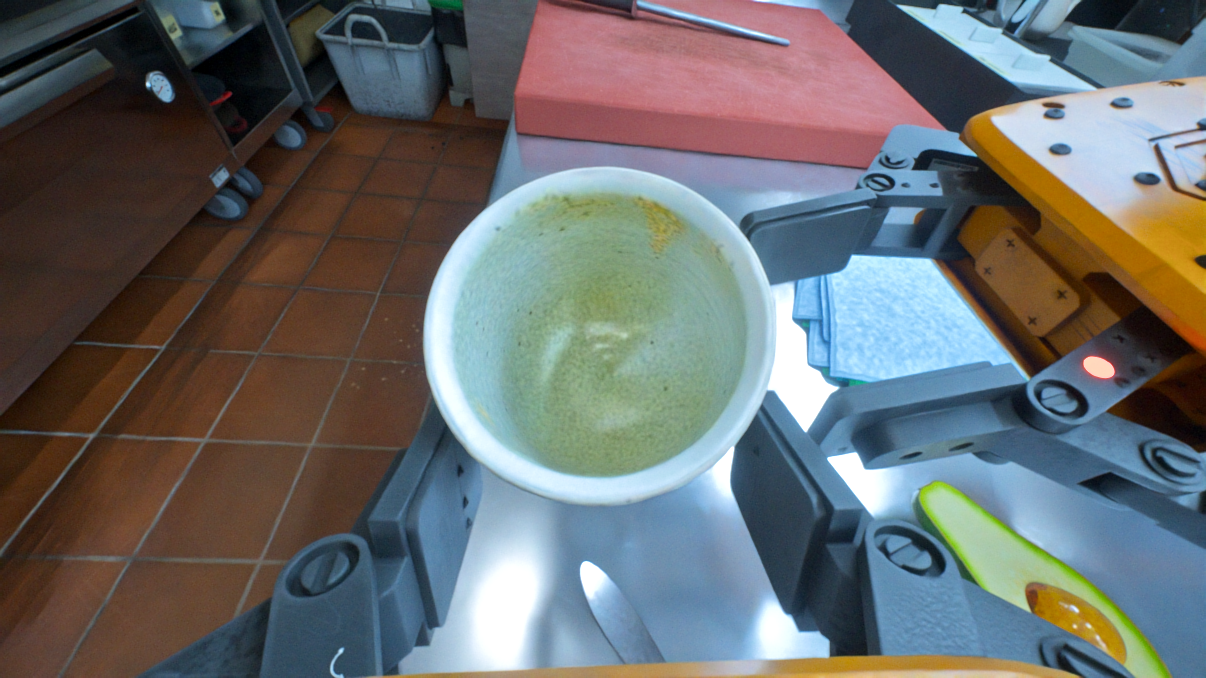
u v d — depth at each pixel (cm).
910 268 37.1
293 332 125.8
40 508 91.5
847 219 13.4
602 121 47.0
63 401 106.1
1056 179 11.0
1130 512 27.4
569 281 15.0
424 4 218.3
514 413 13.9
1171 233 9.5
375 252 149.6
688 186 45.4
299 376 117.3
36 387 107.5
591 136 48.3
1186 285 8.9
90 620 81.3
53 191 91.4
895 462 10.6
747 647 20.6
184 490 96.8
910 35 67.0
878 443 10.0
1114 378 9.4
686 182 45.8
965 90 57.6
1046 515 26.6
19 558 85.8
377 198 168.0
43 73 85.4
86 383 109.5
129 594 84.3
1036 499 27.2
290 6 167.6
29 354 90.6
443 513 8.3
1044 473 10.3
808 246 14.2
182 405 108.7
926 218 14.7
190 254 139.9
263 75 164.4
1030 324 12.5
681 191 9.2
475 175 184.8
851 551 7.3
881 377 30.6
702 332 14.4
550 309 15.5
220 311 127.5
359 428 110.1
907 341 31.7
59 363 112.0
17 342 87.2
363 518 7.9
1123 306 10.7
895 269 36.8
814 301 35.0
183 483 97.6
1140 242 9.5
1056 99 12.9
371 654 5.3
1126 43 64.6
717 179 46.9
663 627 20.8
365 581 6.1
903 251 15.1
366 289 138.9
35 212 88.6
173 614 83.2
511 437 11.5
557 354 15.9
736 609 21.6
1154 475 8.7
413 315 134.5
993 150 12.3
